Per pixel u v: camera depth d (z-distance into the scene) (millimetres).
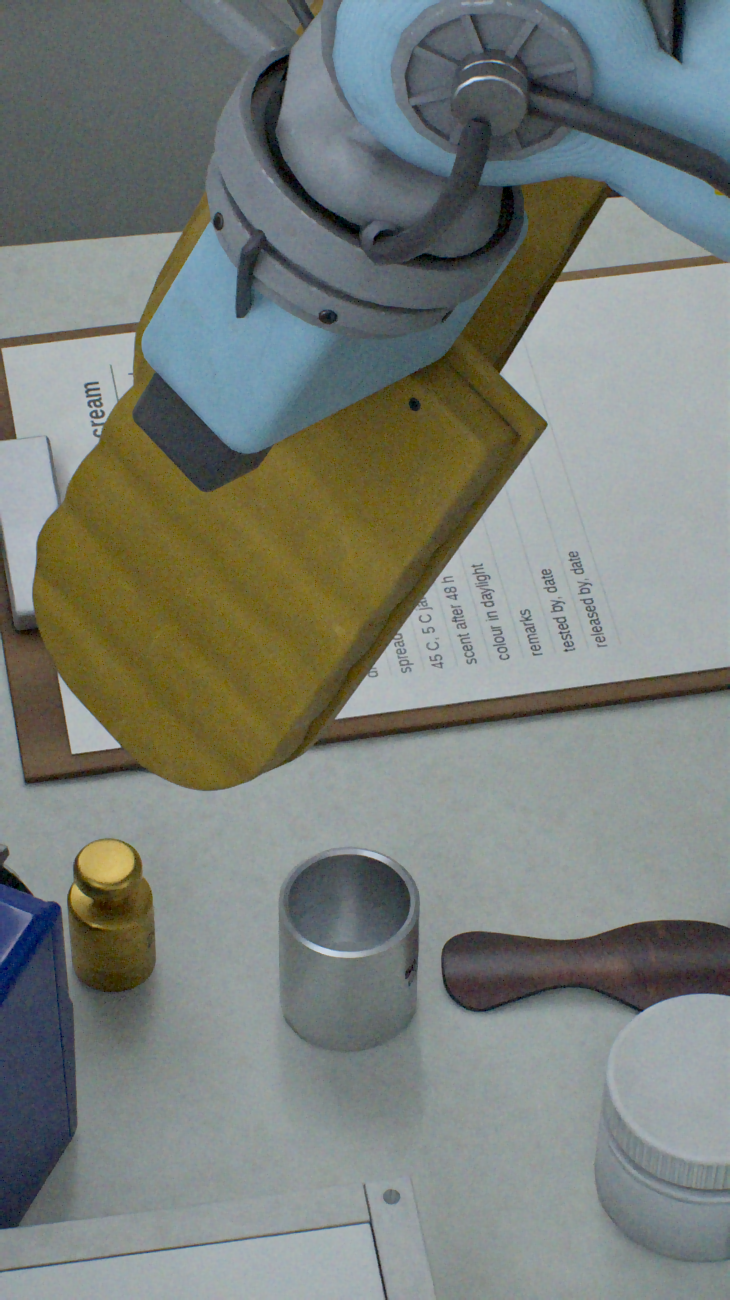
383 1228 1058
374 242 749
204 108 1661
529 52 707
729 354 1383
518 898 1208
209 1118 1147
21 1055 1066
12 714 1261
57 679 1267
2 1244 1053
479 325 964
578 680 1269
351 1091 1154
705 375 1375
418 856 1220
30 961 1047
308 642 915
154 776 1243
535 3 699
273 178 756
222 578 927
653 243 1434
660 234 1438
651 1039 1100
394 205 744
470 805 1236
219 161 770
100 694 970
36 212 1694
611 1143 1097
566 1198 1127
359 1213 1062
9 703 1265
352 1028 1155
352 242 754
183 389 811
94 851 1153
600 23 704
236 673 936
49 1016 1079
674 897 1209
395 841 1225
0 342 1385
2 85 1635
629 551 1312
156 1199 1125
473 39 704
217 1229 1057
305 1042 1167
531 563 1307
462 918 1202
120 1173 1132
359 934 1186
